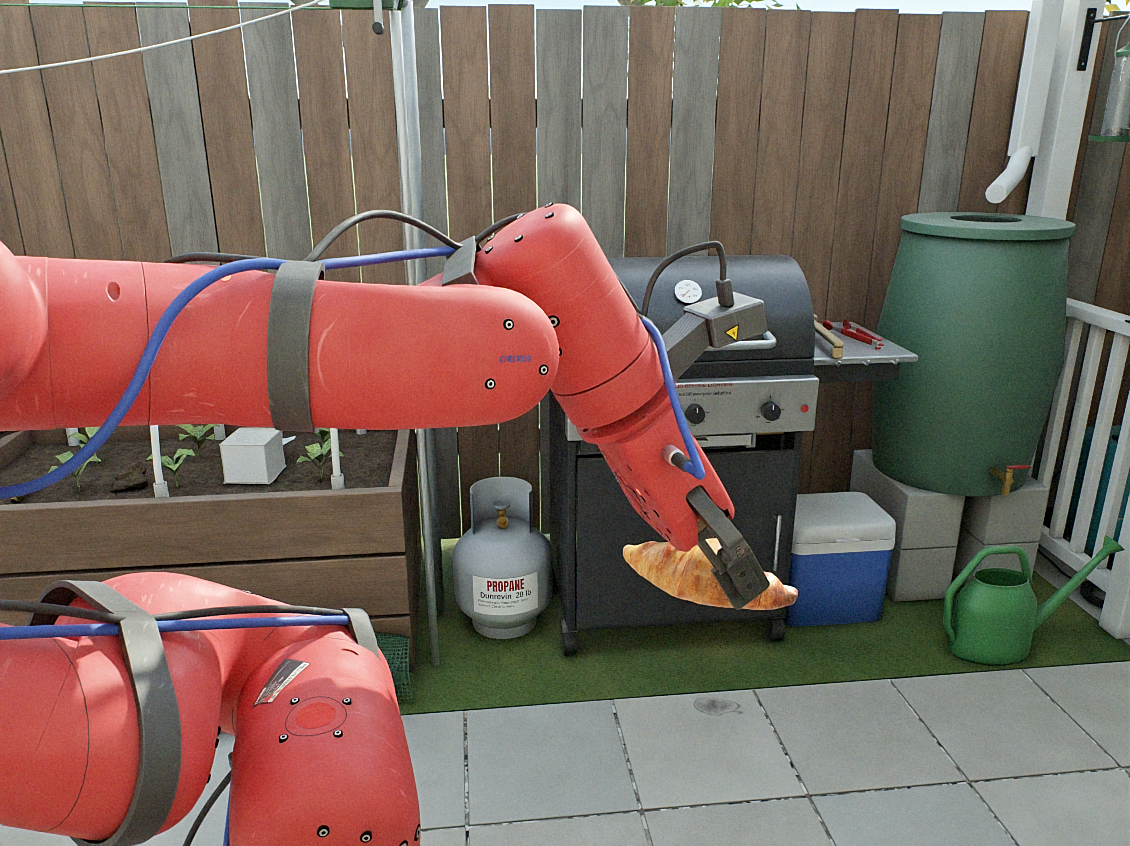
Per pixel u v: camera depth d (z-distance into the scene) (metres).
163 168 2.685
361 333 0.430
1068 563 2.867
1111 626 2.657
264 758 0.444
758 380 2.259
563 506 2.473
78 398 0.416
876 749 2.185
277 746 0.446
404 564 2.372
